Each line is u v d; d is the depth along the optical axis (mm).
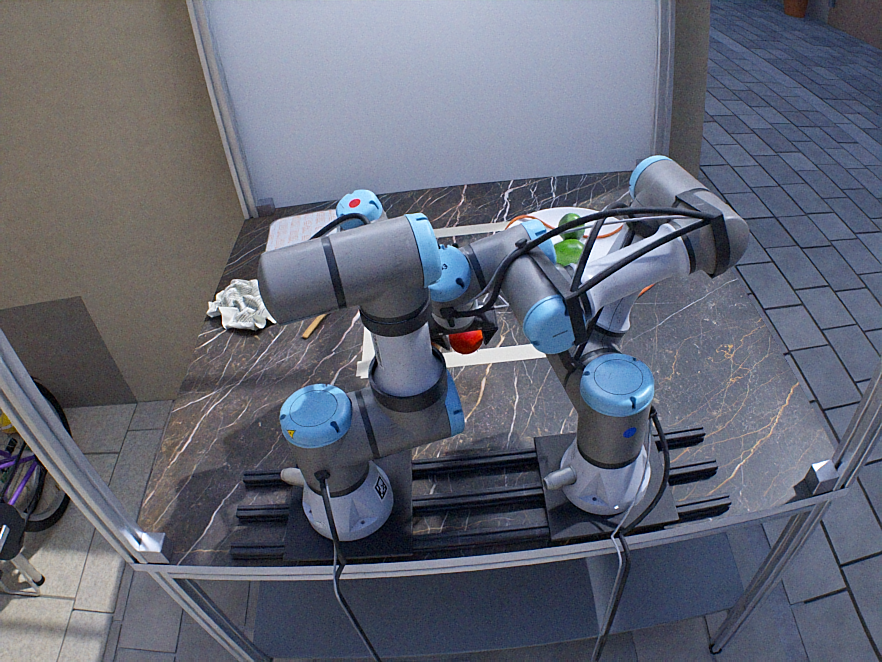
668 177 699
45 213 1645
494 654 1385
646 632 1371
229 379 1129
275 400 1076
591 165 1591
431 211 1523
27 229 1673
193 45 1386
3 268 1756
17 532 1463
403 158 1559
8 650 1392
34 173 1555
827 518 1516
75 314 1901
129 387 2134
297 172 1566
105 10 1288
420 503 863
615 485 781
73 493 706
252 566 821
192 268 1821
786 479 830
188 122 1521
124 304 1890
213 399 1091
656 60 1388
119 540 796
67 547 1680
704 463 859
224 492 927
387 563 815
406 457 922
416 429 744
